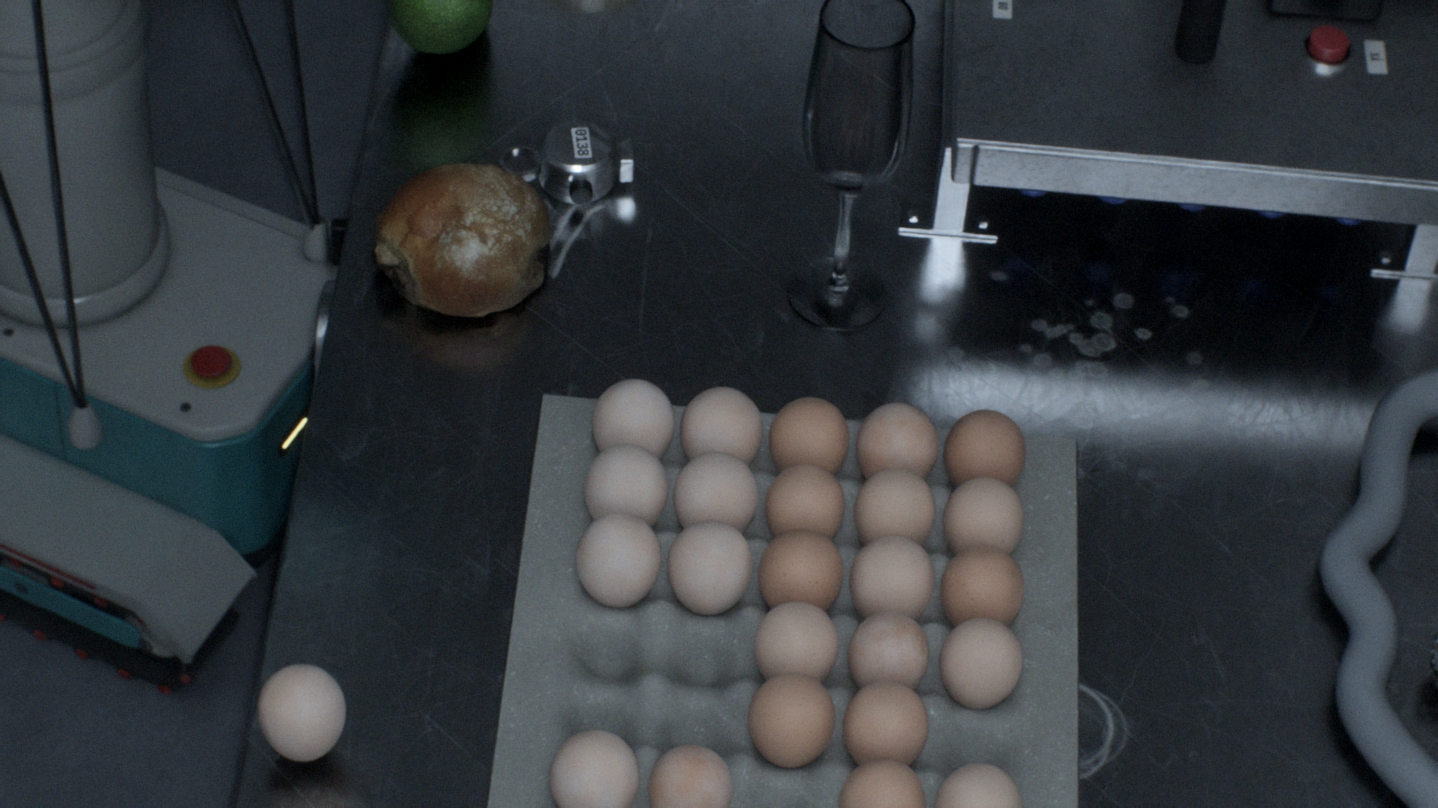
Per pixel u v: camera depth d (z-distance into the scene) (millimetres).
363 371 1895
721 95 2070
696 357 1917
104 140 2615
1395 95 1936
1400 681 1782
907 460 1804
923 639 1718
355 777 1702
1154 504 1860
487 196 1909
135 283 2740
